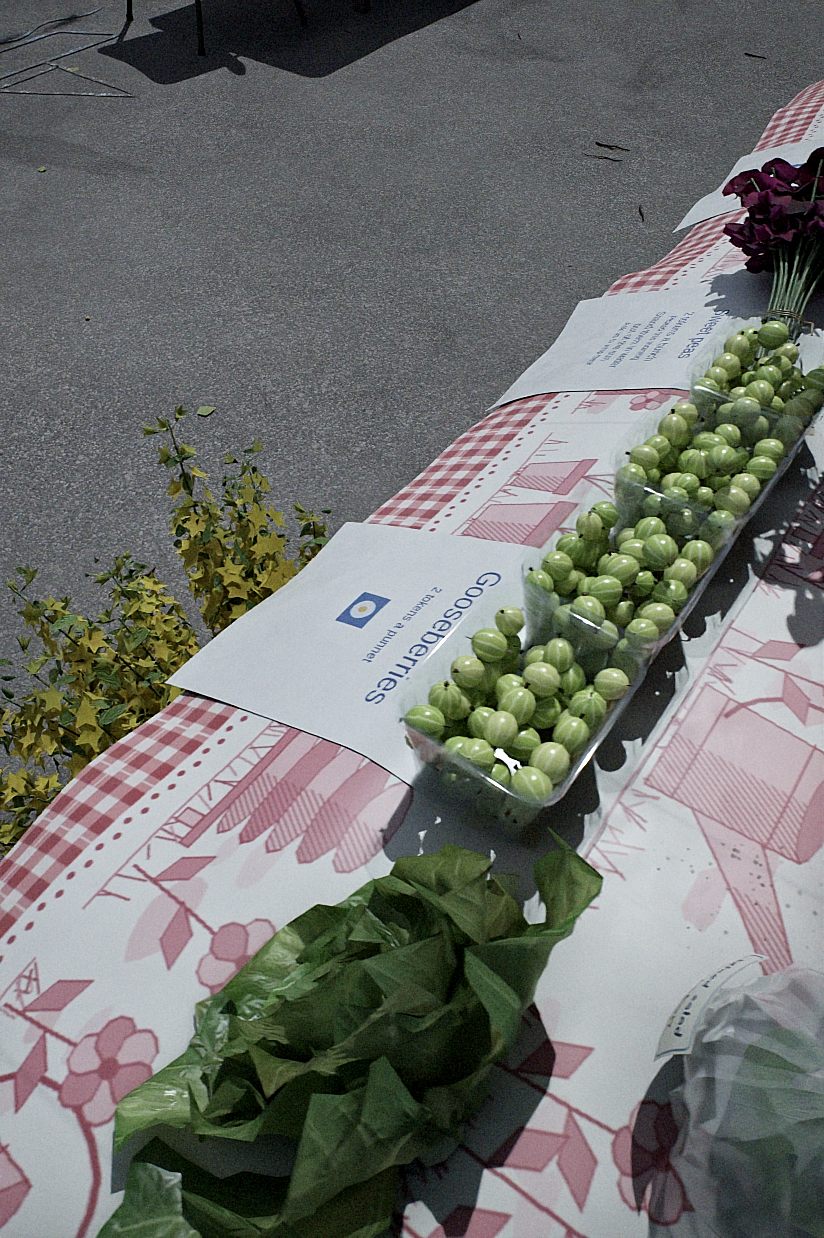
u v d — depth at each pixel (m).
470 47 3.183
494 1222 0.392
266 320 2.067
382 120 2.776
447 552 0.686
